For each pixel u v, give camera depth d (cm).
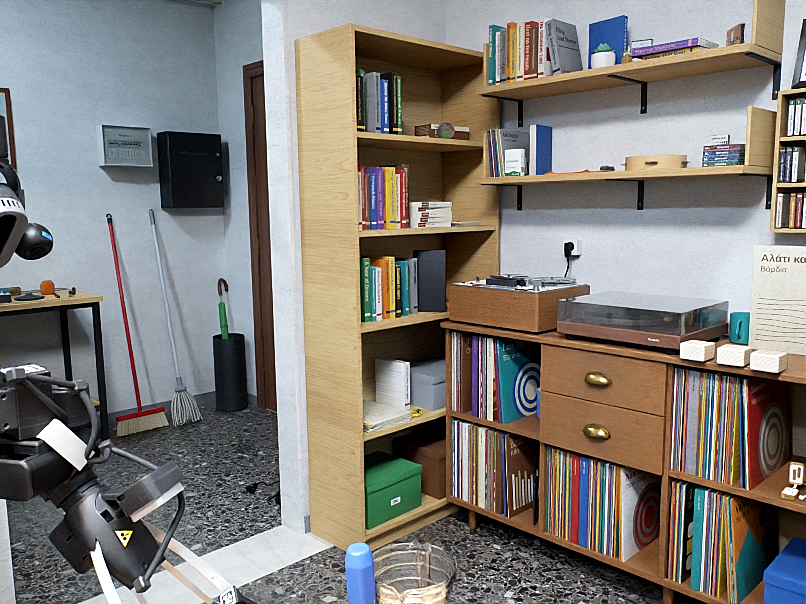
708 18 230.2
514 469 260.9
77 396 67.1
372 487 262.0
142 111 423.0
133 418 406.5
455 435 276.1
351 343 249.3
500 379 256.0
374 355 295.7
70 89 393.7
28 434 63.8
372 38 245.9
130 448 383.0
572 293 251.7
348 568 71.1
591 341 228.1
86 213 405.9
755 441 197.6
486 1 293.7
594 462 231.1
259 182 431.3
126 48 413.0
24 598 236.2
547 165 275.5
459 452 275.9
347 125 238.3
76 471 67.3
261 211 433.2
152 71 425.0
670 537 215.2
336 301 253.0
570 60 254.0
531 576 245.9
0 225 89.1
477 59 283.8
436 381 283.2
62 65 389.7
